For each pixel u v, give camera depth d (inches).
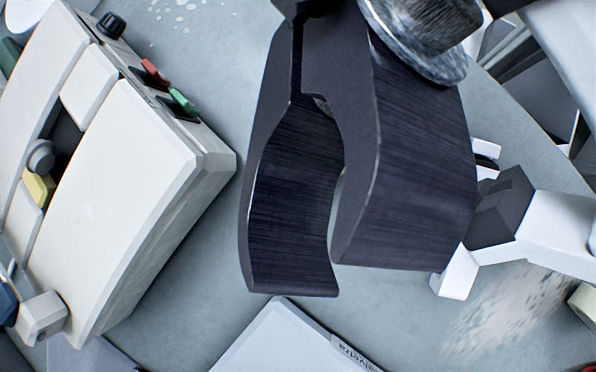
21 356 12.08
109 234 6.97
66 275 7.25
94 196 6.92
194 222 9.62
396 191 2.38
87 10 9.65
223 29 9.69
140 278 8.73
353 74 2.68
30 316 5.91
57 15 6.57
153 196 6.77
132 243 6.95
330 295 4.23
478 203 3.18
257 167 4.16
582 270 2.33
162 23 9.82
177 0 9.69
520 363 9.99
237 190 10.16
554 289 9.63
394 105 2.49
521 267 9.67
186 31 9.79
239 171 10.09
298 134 4.05
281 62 4.19
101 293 7.17
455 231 2.82
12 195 7.37
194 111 8.40
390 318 10.17
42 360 12.03
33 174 7.01
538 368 9.96
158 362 11.11
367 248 2.47
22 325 5.85
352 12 2.89
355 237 2.38
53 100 6.92
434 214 2.62
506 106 9.25
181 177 6.75
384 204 2.36
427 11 2.52
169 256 9.83
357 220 2.33
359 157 2.43
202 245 10.43
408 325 10.15
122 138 6.71
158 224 7.23
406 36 2.64
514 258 2.88
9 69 9.34
